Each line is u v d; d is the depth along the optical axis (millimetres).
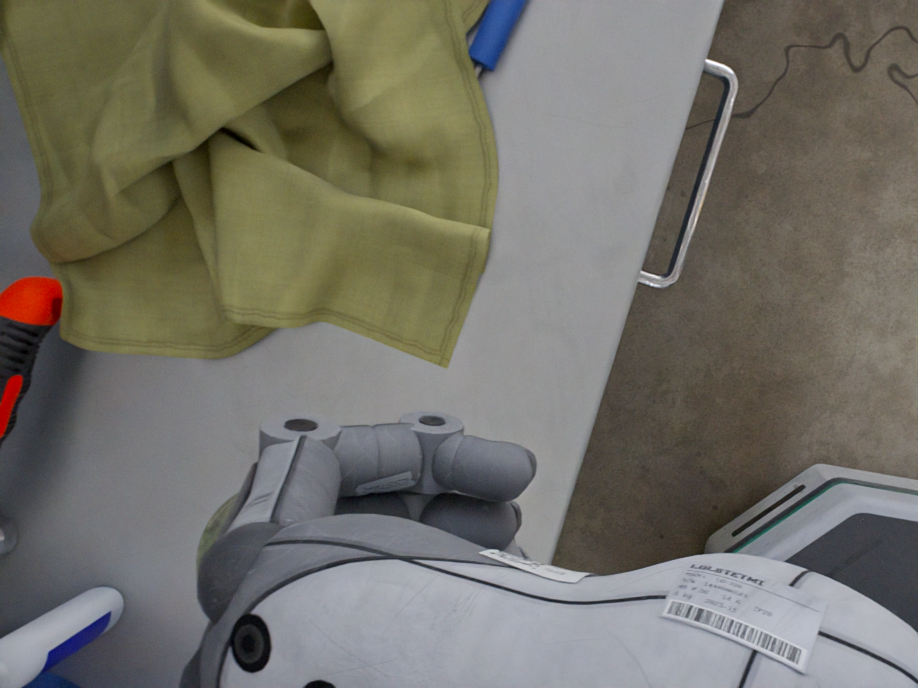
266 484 152
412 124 429
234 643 119
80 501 475
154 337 460
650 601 107
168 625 487
